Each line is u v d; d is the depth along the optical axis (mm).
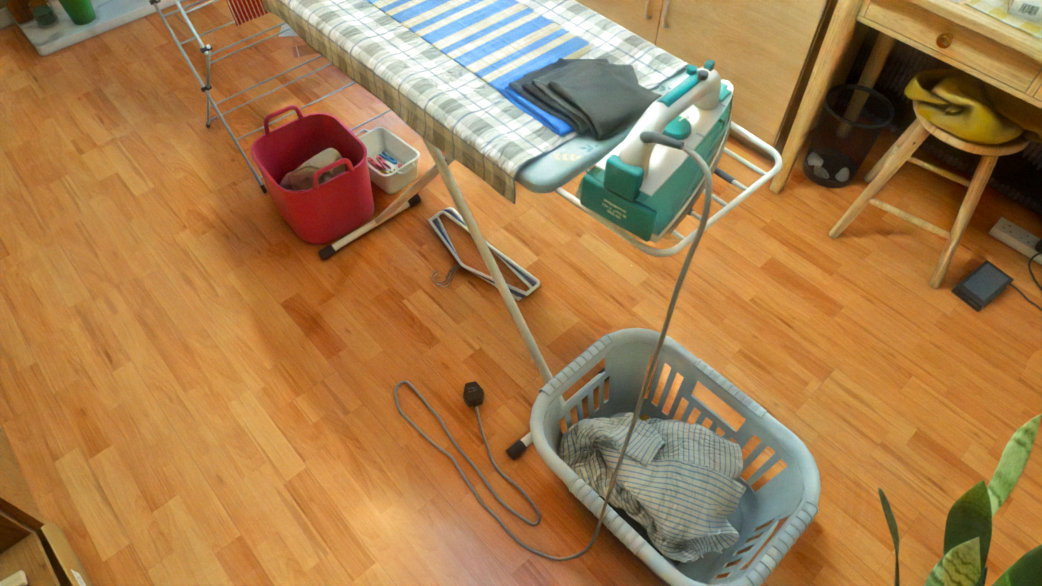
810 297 1864
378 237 1991
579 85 916
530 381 1696
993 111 1621
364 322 1803
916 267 1933
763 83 2005
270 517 1478
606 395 1672
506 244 1977
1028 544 1444
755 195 2110
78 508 1484
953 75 1650
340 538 1452
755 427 1376
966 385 1692
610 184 760
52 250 1954
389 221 2031
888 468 1555
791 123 2101
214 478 1532
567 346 1761
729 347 1761
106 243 1972
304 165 1908
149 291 1863
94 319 1803
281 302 1843
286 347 1753
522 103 923
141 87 2443
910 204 2092
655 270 1920
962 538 878
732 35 1996
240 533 1456
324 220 1900
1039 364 1731
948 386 1690
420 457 1569
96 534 1449
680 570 1406
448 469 1551
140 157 2206
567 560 1427
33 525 1241
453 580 1401
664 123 727
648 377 926
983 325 1808
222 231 2003
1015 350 1758
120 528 1458
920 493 1518
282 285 1879
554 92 909
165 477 1532
